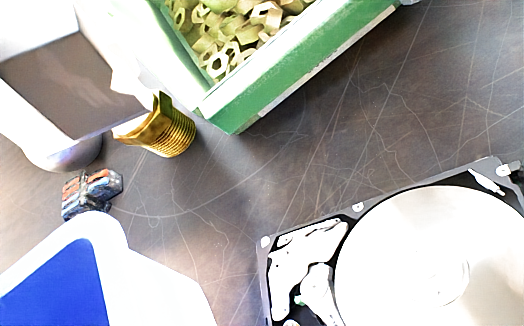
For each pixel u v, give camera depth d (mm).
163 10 355
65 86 55
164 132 261
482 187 173
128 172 294
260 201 228
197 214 246
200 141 271
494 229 160
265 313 191
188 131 271
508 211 161
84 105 58
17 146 389
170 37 307
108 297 162
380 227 182
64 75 54
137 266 187
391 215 182
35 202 335
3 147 402
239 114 217
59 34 51
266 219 221
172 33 323
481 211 165
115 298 160
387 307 167
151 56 233
